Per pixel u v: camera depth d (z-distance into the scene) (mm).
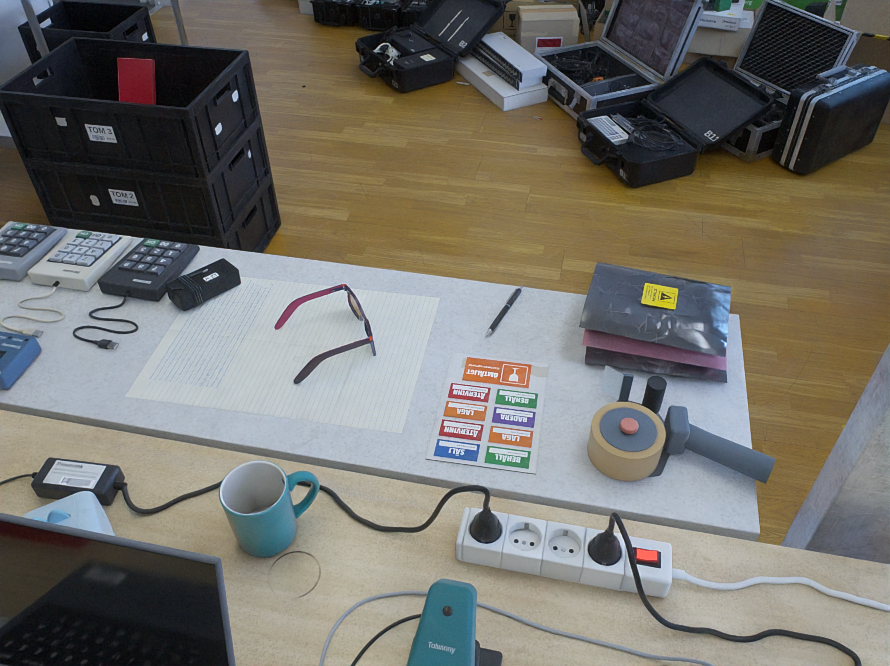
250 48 3883
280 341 1197
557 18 3457
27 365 1152
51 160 2215
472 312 1244
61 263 1310
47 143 2182
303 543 931
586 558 870
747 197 2827
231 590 886
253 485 930
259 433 1060
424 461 1022
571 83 3221
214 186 2190
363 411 1088
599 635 842
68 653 757
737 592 879
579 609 865
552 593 880
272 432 1061
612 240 2634
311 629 850
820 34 2967
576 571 871
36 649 765
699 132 2978
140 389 1123
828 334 2275
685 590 881
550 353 1172
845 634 840
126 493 968
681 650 829
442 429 1059
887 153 3059
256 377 1139
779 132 2912
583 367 1150
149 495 985
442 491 986
